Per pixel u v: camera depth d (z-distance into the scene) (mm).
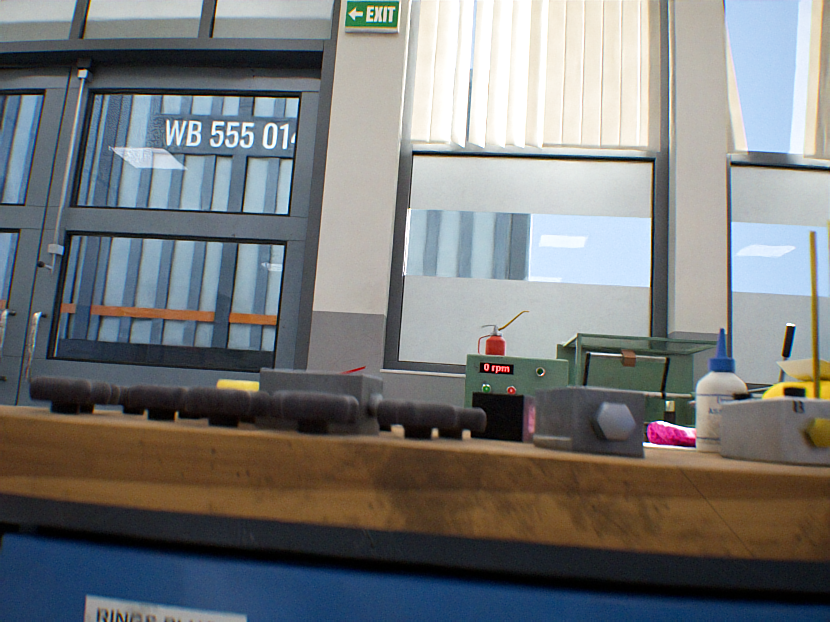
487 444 447
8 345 3107
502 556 370
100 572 372
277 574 364
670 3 3028
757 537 318
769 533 318
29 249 3175
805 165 2896
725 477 324
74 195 3208
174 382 3011
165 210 3153
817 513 317
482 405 594
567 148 2998
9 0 3413
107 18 3336
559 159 3020
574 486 329
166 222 3136
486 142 2967
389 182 2938
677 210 2811
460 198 3030
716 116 2861
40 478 352
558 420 443
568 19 3040
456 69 3017
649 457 430
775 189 2916
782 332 2818
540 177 3014
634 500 326
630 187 2972
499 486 332
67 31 3346
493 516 330
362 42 3055
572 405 422
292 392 395
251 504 341
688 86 2893
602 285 2914
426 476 336
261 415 440
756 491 321
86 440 354
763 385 2767
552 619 348
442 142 2999
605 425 410
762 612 340
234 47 3108
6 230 3208
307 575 362
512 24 3048
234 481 344
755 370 2804
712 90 2881
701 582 359
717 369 709
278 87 3197
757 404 501
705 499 323
